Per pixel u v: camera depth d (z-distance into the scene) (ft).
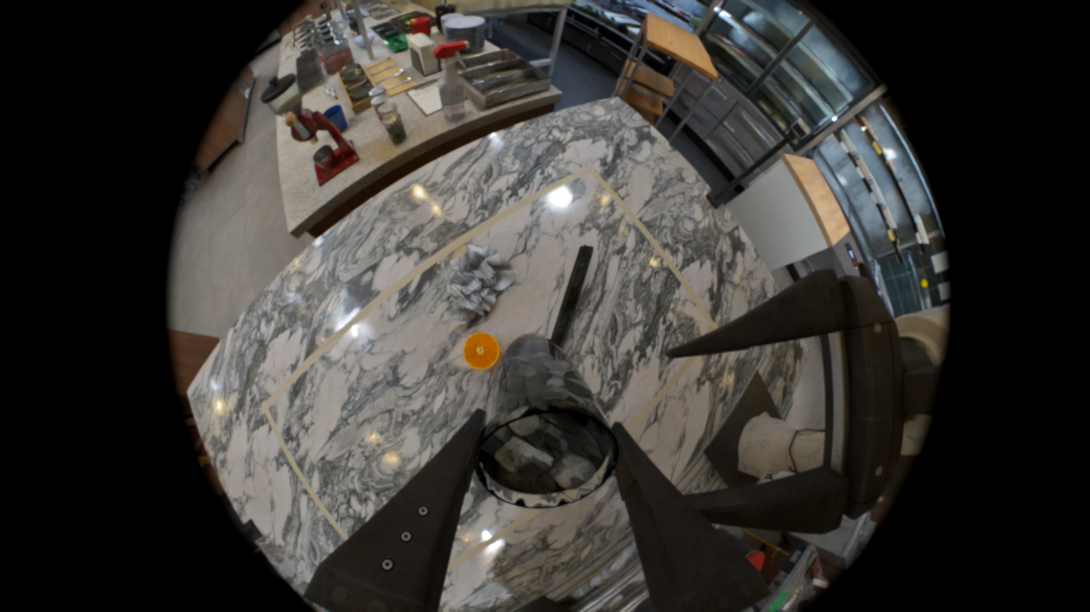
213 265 2.997
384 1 2.606
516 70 2.284
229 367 0.993
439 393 1.431
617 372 1.694
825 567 2.411
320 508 0.989
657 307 1.874
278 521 0.808
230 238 3.297
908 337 0.208
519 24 7.583
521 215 1.820
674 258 2.021
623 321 1.788
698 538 0.198
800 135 1.184
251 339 1.122
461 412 1.433
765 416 1.686
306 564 0.759
